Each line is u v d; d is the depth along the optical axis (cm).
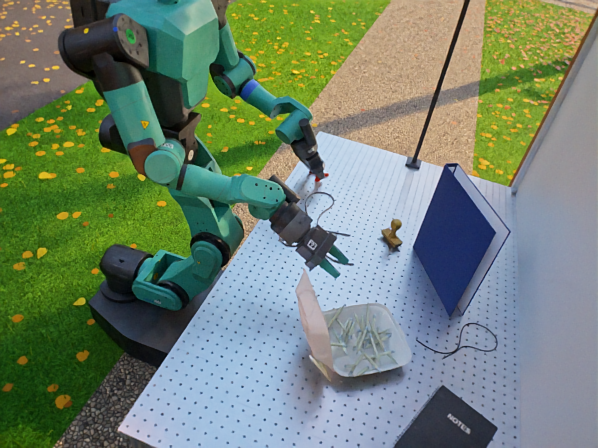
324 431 97.9
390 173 175.5
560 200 125.4
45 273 208.2
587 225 103.0
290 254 136.3
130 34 93.7
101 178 264.6
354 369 104.6
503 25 615.3
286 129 142.9
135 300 182.5
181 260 177.7
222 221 146.1
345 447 95.3
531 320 118.3
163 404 97.5
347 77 414.9
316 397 103.1
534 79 473.6
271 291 124.8
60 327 188.2
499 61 501.5
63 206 243.1
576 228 108.6
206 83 125.0
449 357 115.5
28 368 173.0
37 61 367.5
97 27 91.0
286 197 115.4
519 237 152.8
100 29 90.5
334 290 127.8
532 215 146.3
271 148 310.3
